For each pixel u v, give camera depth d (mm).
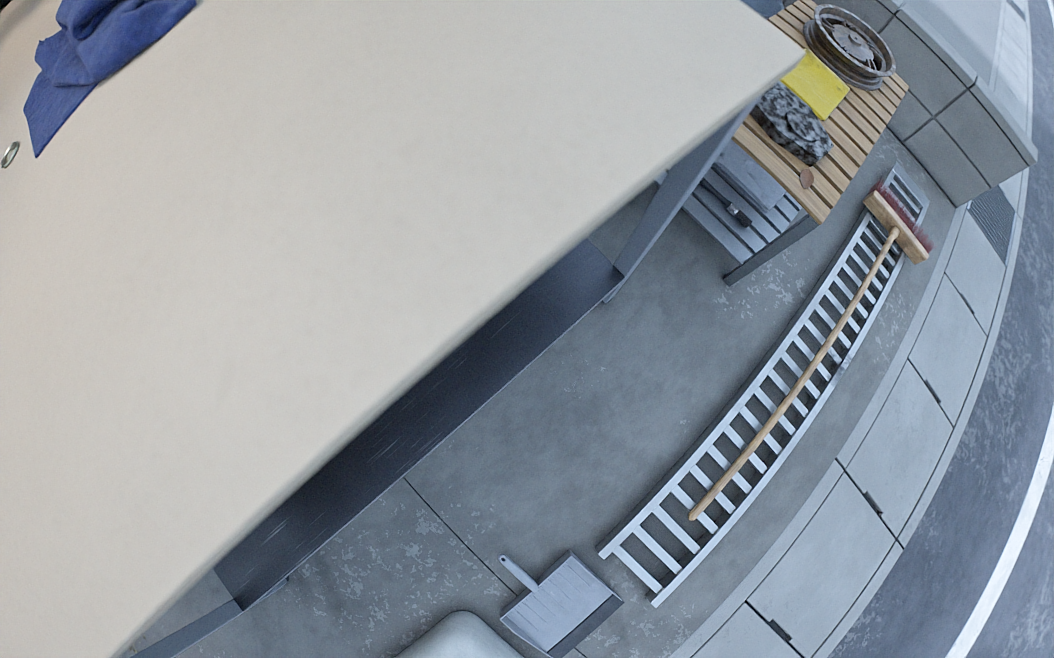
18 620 154
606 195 237
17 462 186
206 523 190
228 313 217
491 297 222
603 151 244
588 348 1044
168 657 437
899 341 1072
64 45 261
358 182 236
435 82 254
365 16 271
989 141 914
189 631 517
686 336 1057
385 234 229
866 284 1011
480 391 788
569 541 944
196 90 256
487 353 803
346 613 884
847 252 1075
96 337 211
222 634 843
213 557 192
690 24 276
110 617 169
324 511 729
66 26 250
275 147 242
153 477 194
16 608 156
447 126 246
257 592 683
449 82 254
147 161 241
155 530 187
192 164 240
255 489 196
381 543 930
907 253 1069
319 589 895
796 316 1056
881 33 1015
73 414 198
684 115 253
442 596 906
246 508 194
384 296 221
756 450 997
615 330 1056
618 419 1009
